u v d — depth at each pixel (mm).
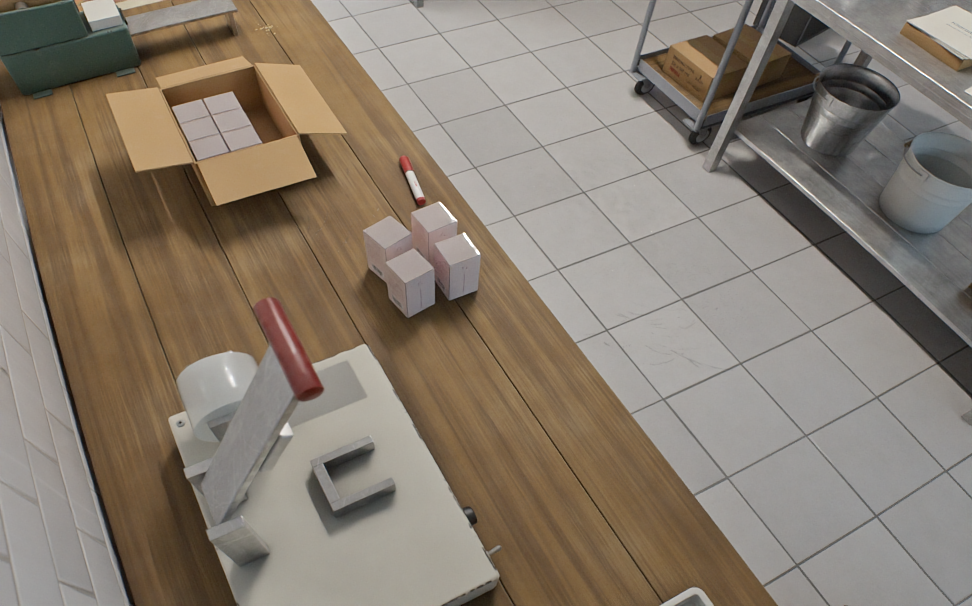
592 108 2940
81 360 1112
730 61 2695
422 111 2873
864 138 2459
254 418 684
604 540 985
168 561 937
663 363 2207
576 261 2440
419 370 1132
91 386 1086
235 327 1164
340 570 877
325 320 1181
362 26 3207
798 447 2058
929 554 1881
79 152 1391
